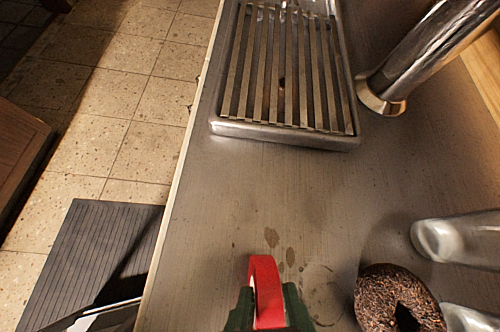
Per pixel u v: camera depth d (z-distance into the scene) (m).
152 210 1.041
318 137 0.252
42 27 1.474
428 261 0.236
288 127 0.254
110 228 0.983
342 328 0.198
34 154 0.989
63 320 0.672
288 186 0.254
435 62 0.242
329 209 0.248
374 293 0.178
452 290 0.226
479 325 0.215
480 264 0.243
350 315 0.204
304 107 0.269
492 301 0.227
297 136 0.251
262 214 0.235
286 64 0.300
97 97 1.287
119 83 1.354
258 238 0.224
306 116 0.263
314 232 0.234
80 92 1.287
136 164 1.137
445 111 0.348
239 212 0.233
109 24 1.575
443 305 0.218
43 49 1.394
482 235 0.259
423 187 0.278
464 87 0.382
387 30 0.431
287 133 0.249
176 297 0.192
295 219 0.238
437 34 0.221
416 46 0.242
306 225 0.236
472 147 0.320
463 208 0.272
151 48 1.524
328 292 0.210
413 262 0.234
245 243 0.220
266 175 0.256
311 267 0.218
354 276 0.220
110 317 0.733
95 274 0.900
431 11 0.224
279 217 0.236
